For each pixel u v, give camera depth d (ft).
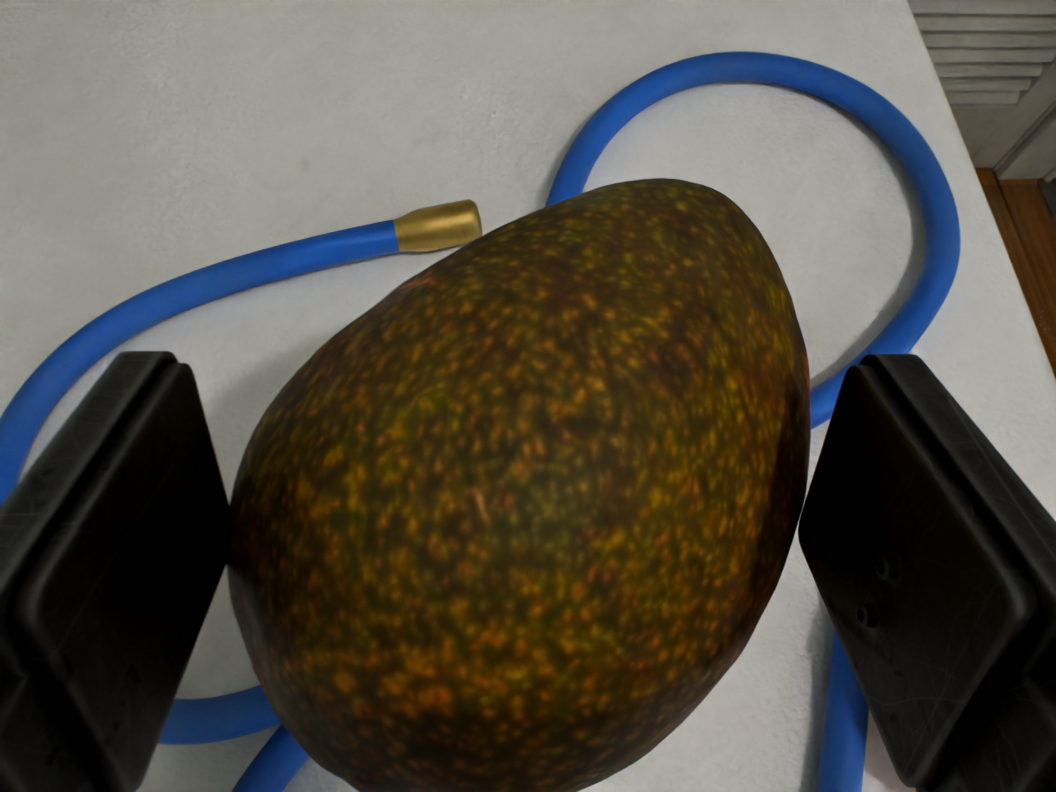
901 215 1.034
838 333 0.957
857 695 0.748
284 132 1.042
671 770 0.752
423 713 0.253
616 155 1.052
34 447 0.852
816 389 0.882
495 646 0.248
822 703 0.783
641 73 1.114
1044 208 4.564
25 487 0.220
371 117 1.059
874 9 1.193
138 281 0.942
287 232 0.979
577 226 0.315
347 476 0.261
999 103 4.111
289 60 1.095
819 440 0.899
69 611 0.208
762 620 0.814
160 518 0.265
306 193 1.004
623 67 1.117
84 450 0.234
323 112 1.059
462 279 0.297
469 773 0.262
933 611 0.235
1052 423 0.921
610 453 0.254
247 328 0.923
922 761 0.240
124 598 0.239
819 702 0.783
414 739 0.258
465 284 0.293
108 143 1.023
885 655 0.265
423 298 0.298
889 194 1.048
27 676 0.199
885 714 0.264
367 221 0.991
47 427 0.862
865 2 1.198
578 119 1.074
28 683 0.199
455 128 1.058
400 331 0.286
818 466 0.323
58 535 0.210
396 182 1.017
